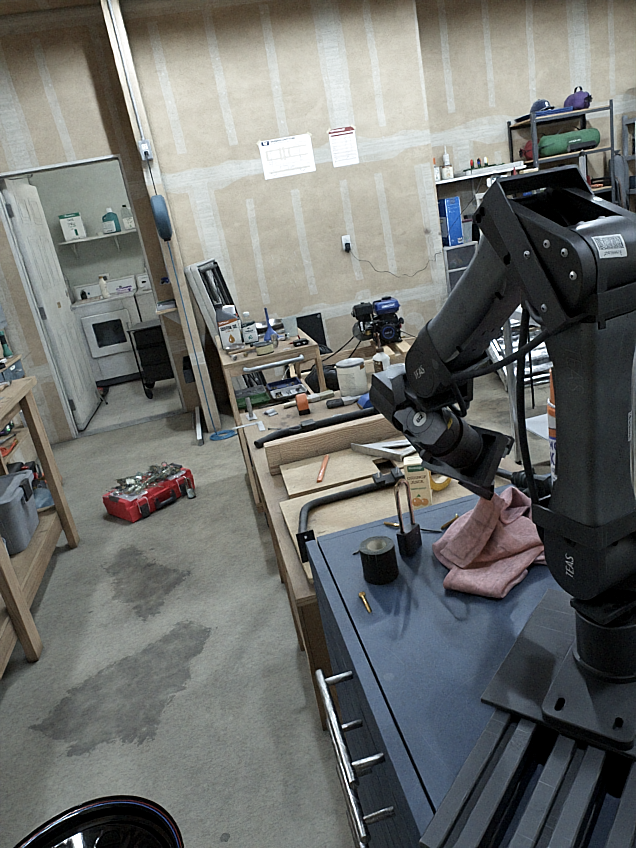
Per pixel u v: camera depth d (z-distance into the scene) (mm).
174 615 2500
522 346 518
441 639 736
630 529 537
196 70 4618
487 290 554
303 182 5002
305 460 1715
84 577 2924
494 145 5713
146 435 4889
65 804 1731
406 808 564
